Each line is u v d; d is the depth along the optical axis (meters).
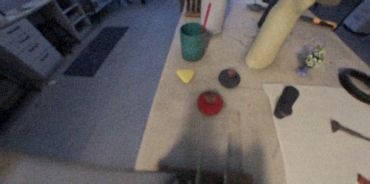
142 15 2.591
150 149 0.249
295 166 0.218
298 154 0.230
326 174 0.203
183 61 0.397
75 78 1.574
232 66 0.380
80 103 1.341
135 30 2.220
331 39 0.477
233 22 0.542
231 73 0.315
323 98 0.303
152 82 1.490
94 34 2.232
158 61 1.702
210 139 0.258
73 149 1.047
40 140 1.084
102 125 1.188
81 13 2.056
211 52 0.420
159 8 2.777
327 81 0.338
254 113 0.288
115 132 1.147
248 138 0.256
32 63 1.355
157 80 1.506
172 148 0.250
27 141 1.073
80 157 1.009
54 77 1.605
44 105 1.332
